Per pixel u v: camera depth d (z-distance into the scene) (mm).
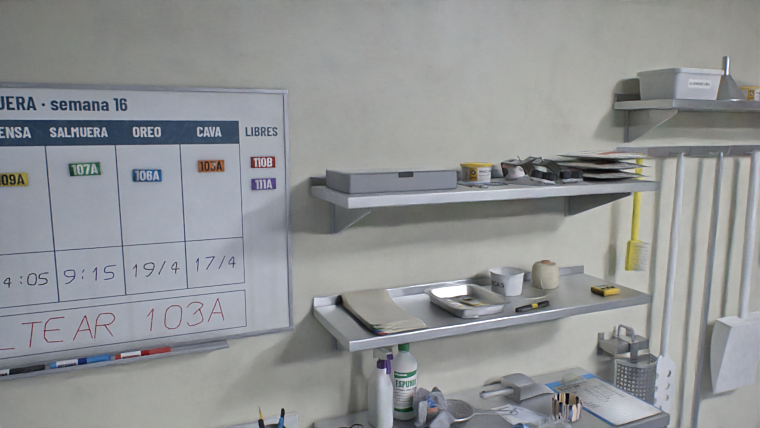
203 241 1625
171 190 1572
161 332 1614
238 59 1611
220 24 1579
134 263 1561
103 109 1480
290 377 1806
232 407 1744
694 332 2533
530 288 2002
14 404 1508
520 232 2081
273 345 1769
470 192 1586
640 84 2114
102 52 1476
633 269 2187
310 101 1709
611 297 1894
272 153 1668
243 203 1655
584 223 2195
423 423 1783
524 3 1954
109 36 1477
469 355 2068
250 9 1605
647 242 2342
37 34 1415
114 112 1491
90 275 1522
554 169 1858
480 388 2083
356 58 1746
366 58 1759
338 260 1815
